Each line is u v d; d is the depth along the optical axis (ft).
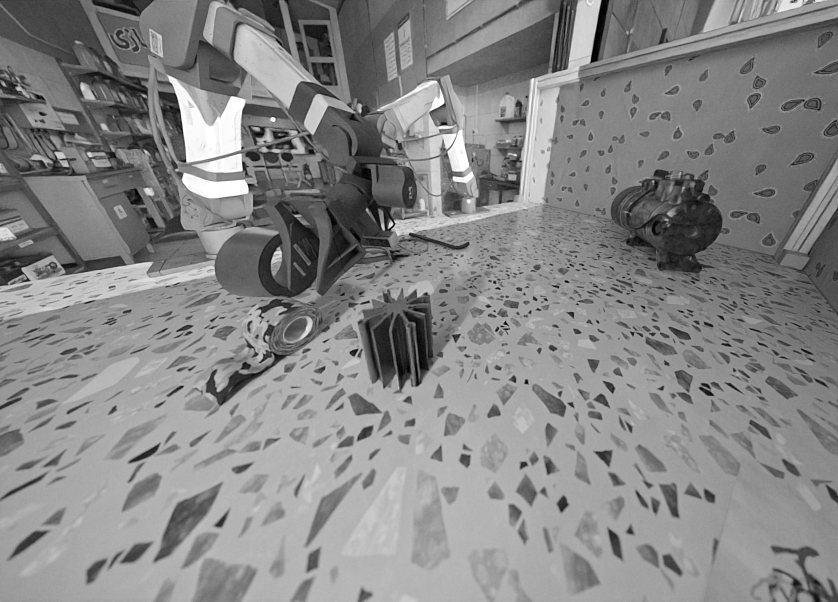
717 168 2.079
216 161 1.202
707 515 0.484
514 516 0.471
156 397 0.658
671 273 1.555
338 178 21.760
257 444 0.565
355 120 1.143
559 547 0.436
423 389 0.715
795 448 0.608
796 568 0.423
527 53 7.067
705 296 1.299
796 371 0.841
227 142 1.205
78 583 0.379
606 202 2.893
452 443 0.585
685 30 7.859
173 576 0.389
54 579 0.381
